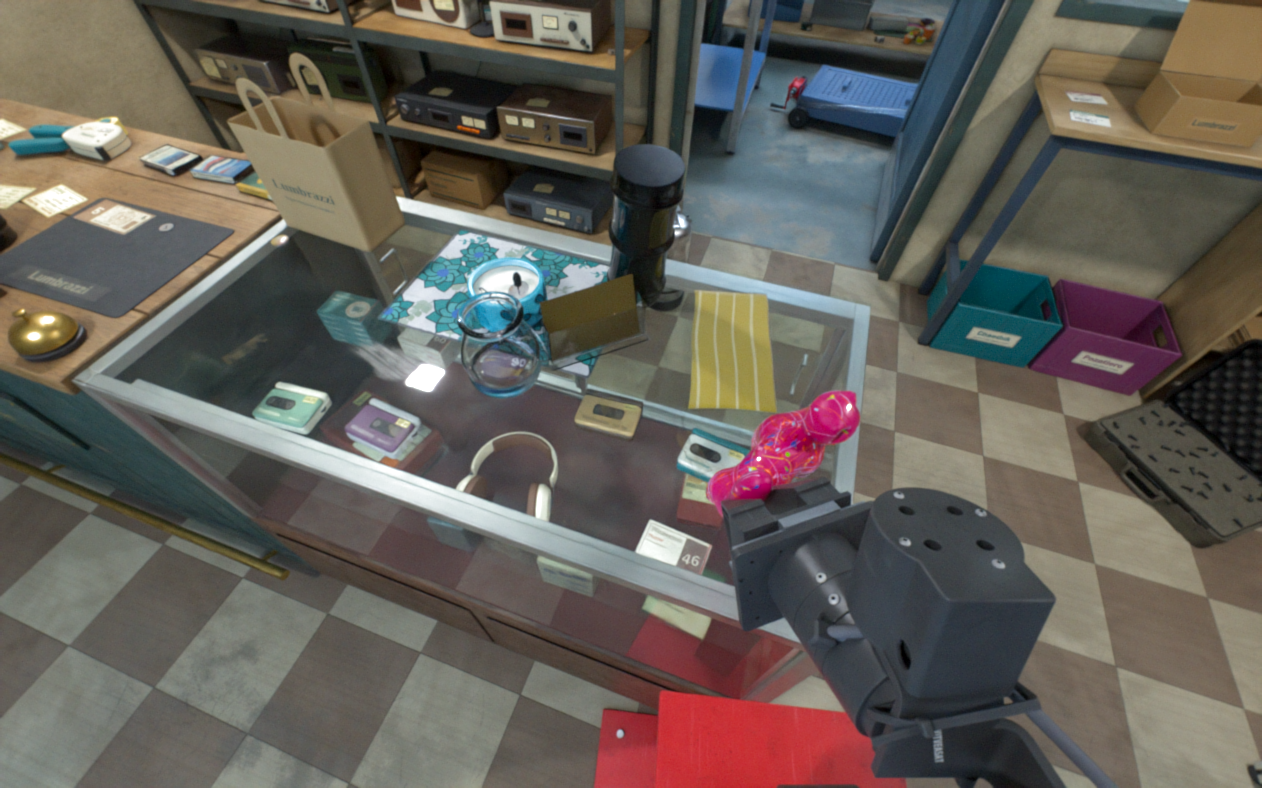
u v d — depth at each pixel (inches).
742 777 18.88
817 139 127.86
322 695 53.43
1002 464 71.86
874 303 91.60
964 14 83.82
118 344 33.21
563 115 79.47
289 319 45.09
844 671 10.52
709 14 153.30
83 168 44.99
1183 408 73.36
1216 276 72.24
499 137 85.62
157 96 92.79
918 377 81.35
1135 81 63.88
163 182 44.05
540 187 93.94
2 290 34.97
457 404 53.57
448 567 43.26
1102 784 8.54
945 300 78.68
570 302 30.61
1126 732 52.74
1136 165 70.61
